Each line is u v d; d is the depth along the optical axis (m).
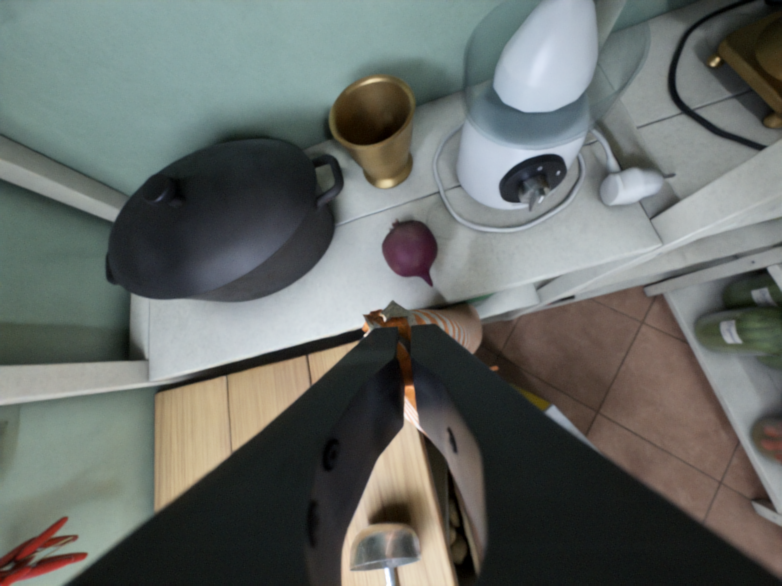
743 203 0.236
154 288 0.310
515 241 0.358
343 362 0.074
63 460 0.352
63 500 0.343
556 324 1.137
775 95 0.307
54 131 0.352
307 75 0.358
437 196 0.395
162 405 0.468
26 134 0.348
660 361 1.036
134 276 0.309
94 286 0.437
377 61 0.362
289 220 0.297
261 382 0.440
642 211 0.334
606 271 0.435
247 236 0.288
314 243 0.361
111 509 0.384
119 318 0.459
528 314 1.168
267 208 0.289
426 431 0.077
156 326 0.446
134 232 0.309
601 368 1.070
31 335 0.355
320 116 0.419
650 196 0.317
